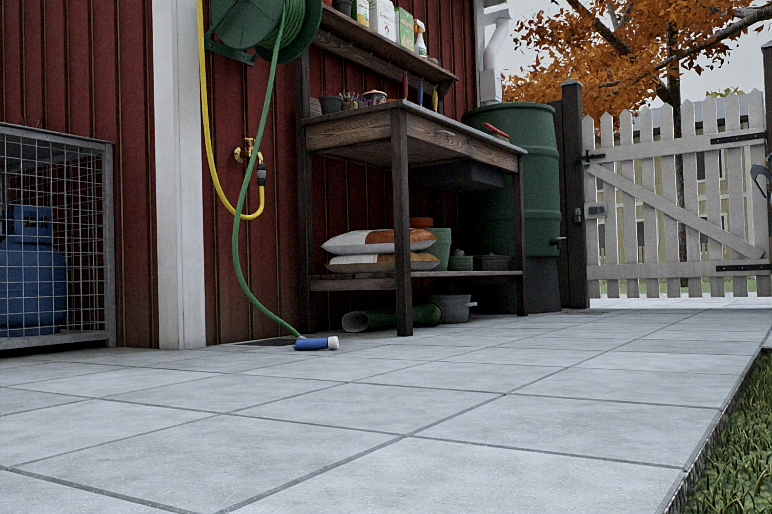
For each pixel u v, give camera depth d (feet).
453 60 13.362
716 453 2.710
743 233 11.798
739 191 11.837
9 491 2.263
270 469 2.442
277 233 8.719
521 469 2.349
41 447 2.899
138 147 7.646
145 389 4.486
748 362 4.877
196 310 7.360
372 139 8.344
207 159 7.780
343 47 9.742
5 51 9.397
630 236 12.853
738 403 3.858
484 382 4.305
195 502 2.095
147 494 2.191
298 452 2.675
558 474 2.277
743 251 11.735
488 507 1.971
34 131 7.146
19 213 7.344
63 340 7.270
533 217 11.937
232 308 8.021
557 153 12.420
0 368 5.935
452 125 9.120
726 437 3.082
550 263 12.449
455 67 13.353
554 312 12.237
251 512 1.991
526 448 2.633
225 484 2.274
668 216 12.480
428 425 3.116
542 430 2.931
